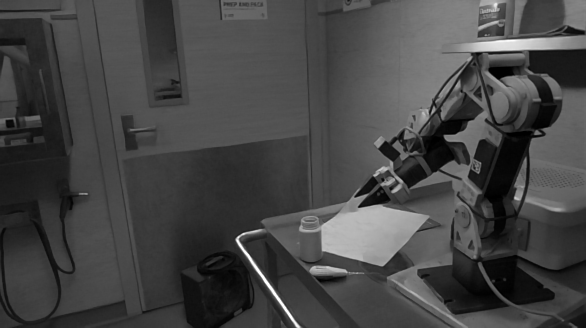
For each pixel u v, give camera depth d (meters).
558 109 0.530
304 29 2.196
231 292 2.066
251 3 2.052
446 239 0.901
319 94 2.310
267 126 2.230
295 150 2.327
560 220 0.711
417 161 0.776
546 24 1.112
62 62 1.786
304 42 2.212
